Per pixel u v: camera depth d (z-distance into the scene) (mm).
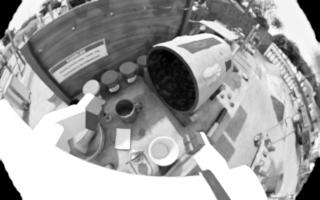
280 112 1671
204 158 75
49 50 207
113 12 295
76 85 439
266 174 671
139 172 358
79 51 328
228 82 689
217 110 551
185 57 256
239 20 4222
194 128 484
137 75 600
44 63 219
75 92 463
